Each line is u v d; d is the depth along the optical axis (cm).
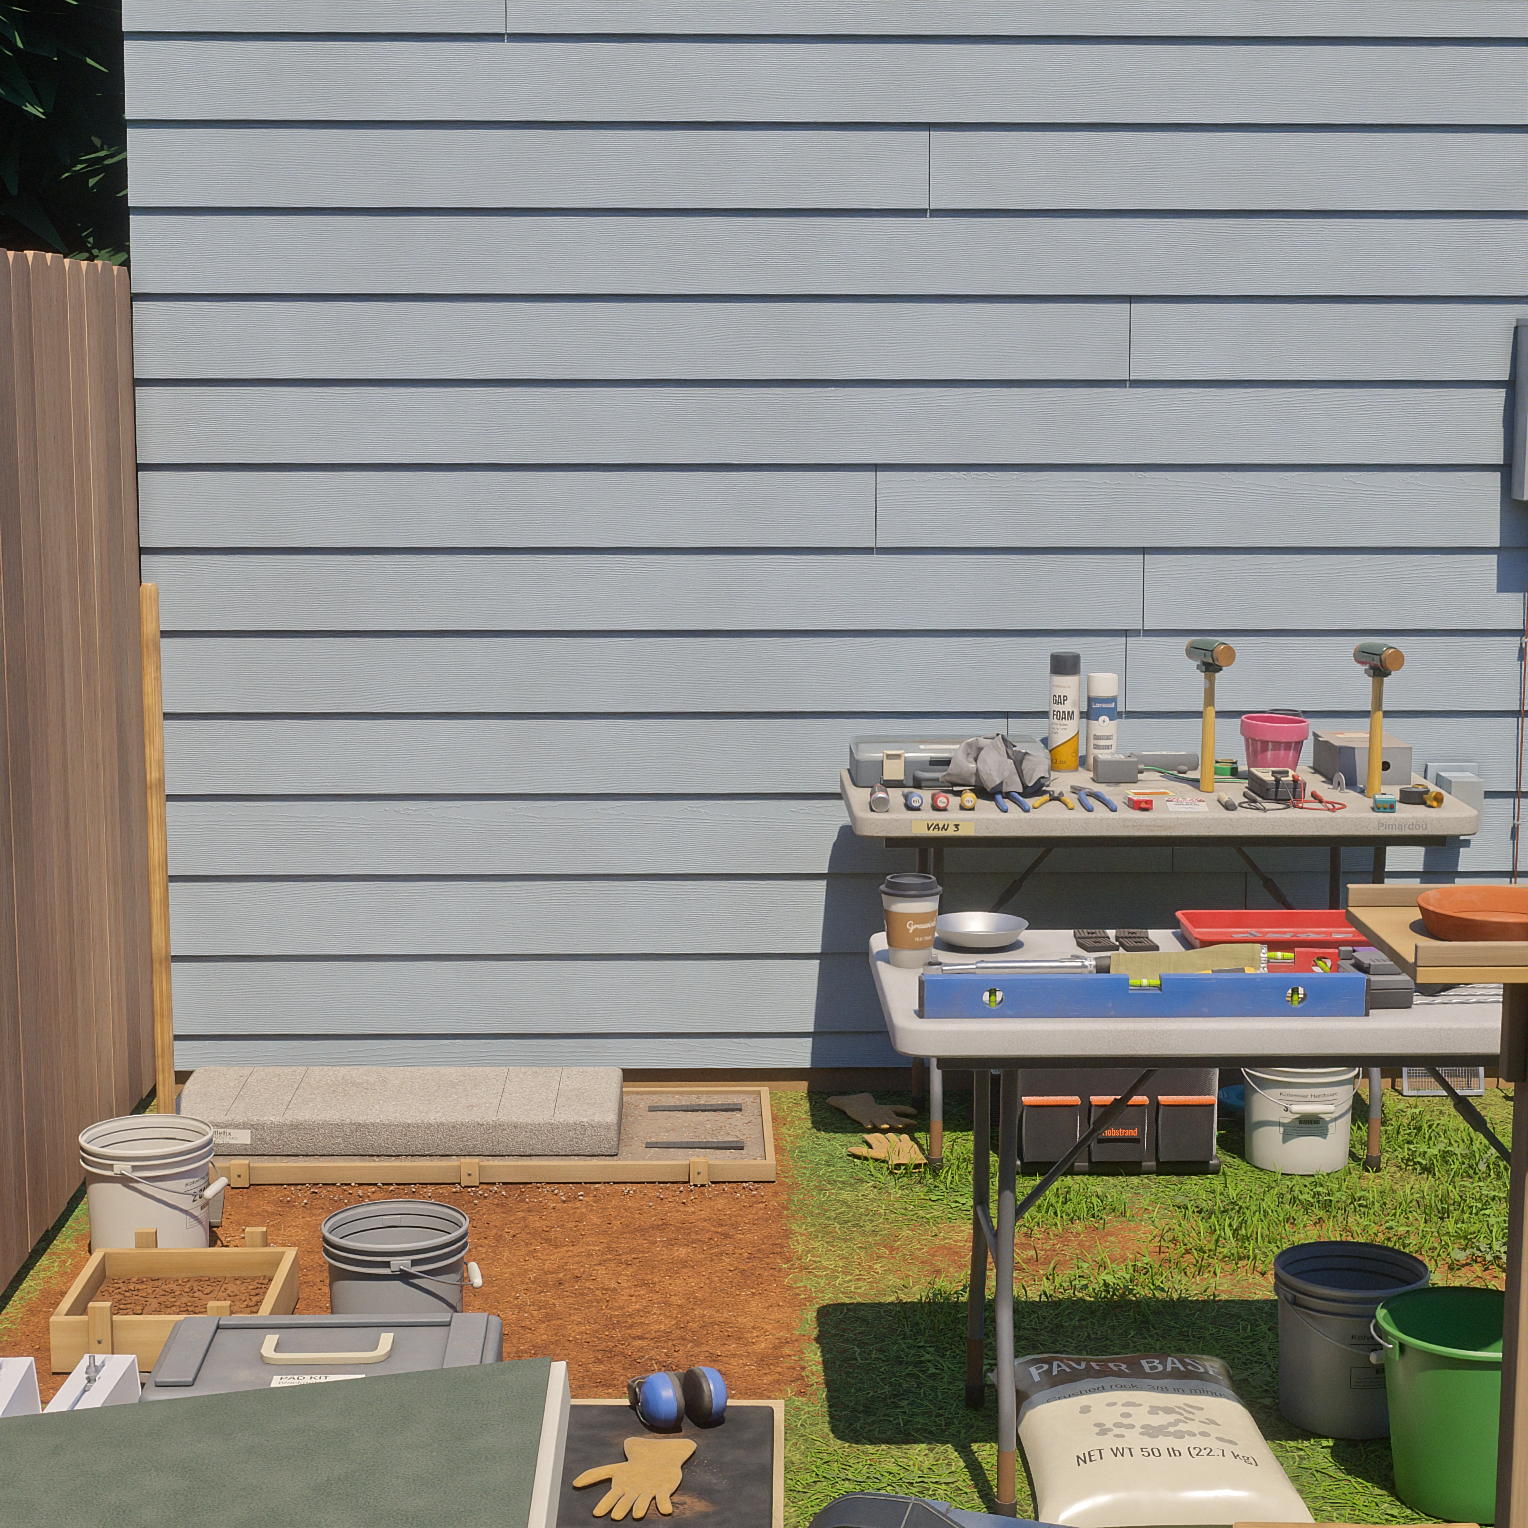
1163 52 568.5
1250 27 567.3
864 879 593.9
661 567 582.3
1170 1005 365.8
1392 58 569.7
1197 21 566.9
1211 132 571.3
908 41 567.0
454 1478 221.3
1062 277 574.3
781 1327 458.2
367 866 589.9
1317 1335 409.6
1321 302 577.3
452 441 576.5
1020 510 581.9
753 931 594.3
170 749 585.4
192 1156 479.2
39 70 1773.8
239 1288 462.6
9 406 468.8
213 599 580.5
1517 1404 248.4
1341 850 574.9
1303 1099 537.8
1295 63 569.3
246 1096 555.2
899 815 522.7
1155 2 566.4
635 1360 443.1
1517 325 576.8
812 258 572.7
